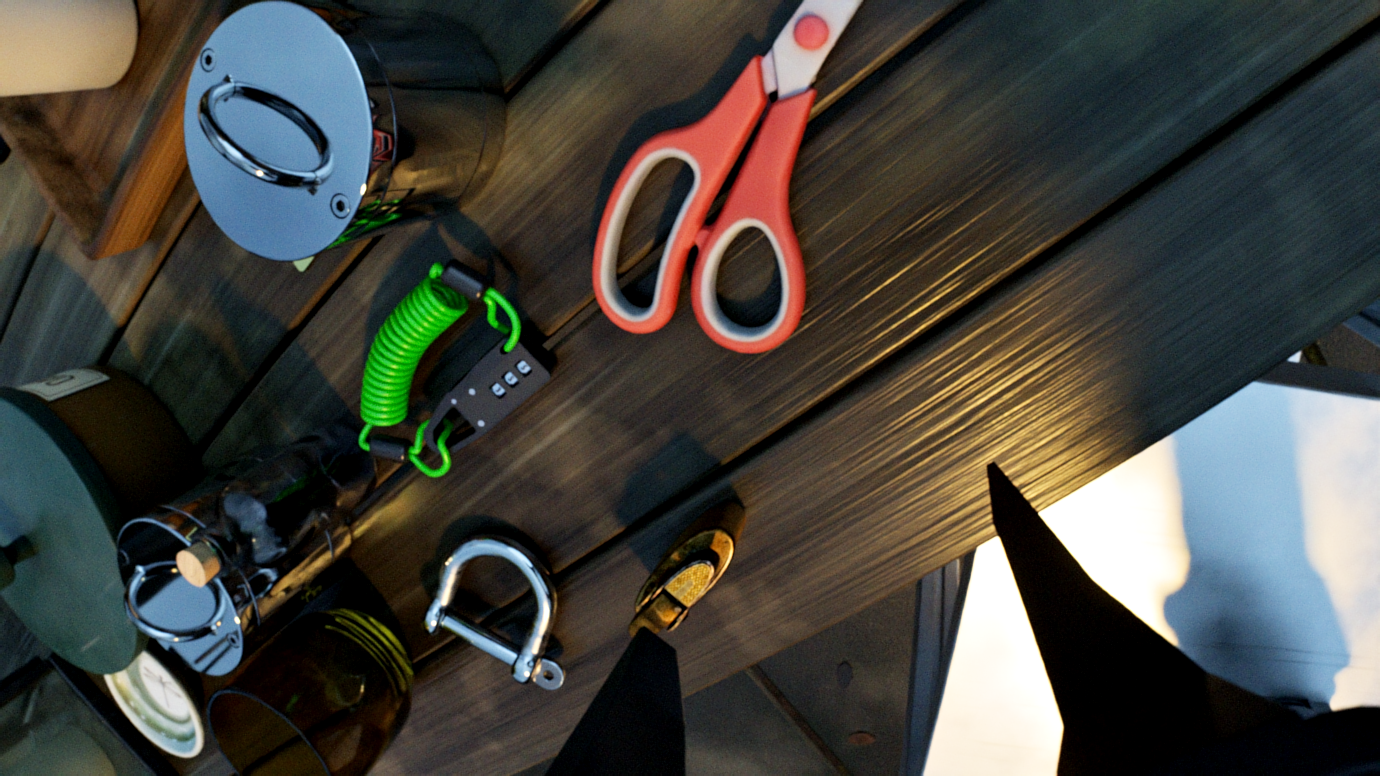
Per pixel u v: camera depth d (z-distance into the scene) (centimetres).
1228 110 22.4
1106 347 26.0
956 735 43.8
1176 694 7.1
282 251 23.9
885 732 123.5
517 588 36.4
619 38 27.0
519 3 27.4
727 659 34.5
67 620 36.6
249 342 36.2
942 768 44.9
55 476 32.8
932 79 24.8
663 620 29.3
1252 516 35.1
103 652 36.8
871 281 27.5
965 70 24.4
